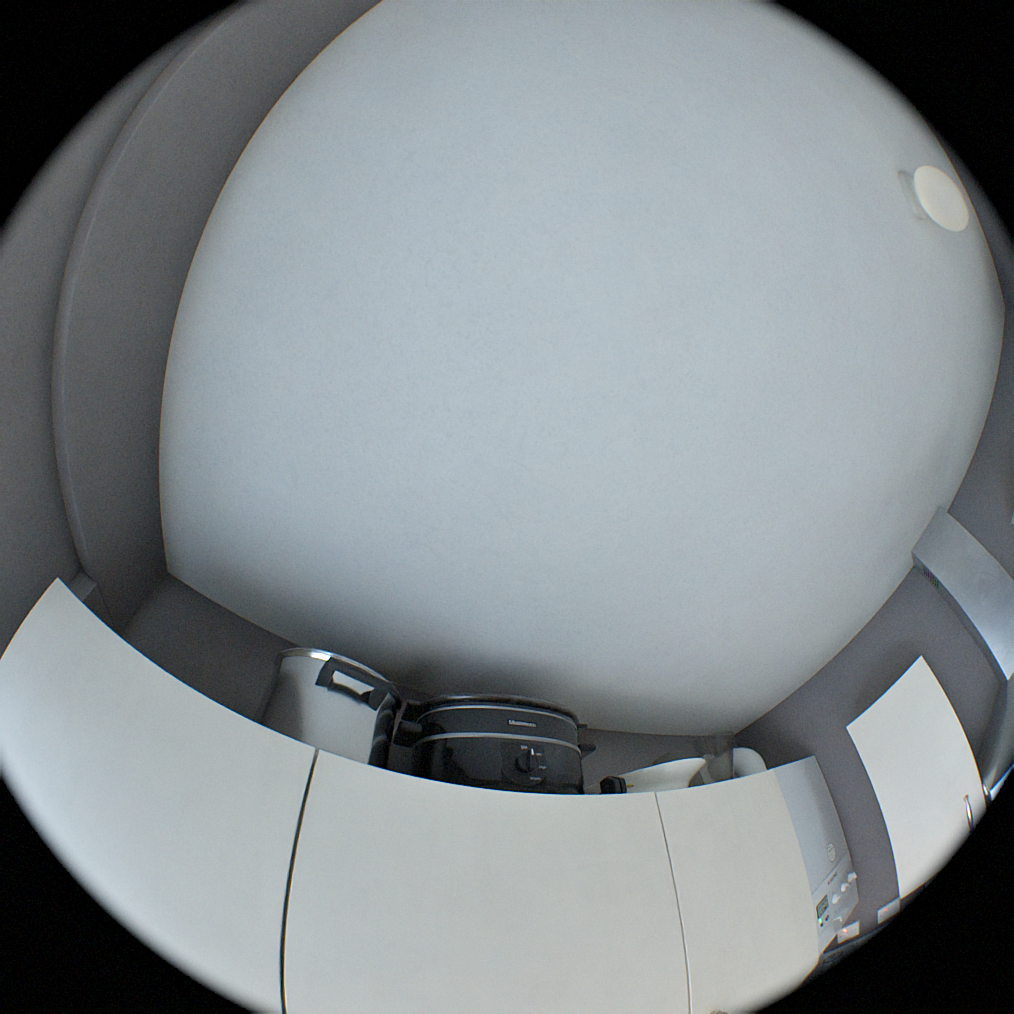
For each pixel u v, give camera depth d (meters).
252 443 0.429
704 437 0.445
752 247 0.307
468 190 0.290
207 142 0.144
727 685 0.810
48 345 0.120
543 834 0.299
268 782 0.216
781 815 0.407
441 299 0.356
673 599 0.600
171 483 0.451
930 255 0.200
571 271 0.342
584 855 0.284
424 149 0.258
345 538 0.512
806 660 0.820
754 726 1.017
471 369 0.399
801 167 0.217
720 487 0.485
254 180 0.242
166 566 0.543
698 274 0.336
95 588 0.298
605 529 0.515
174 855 0.085
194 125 0.102
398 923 0.146
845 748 0.608
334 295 0.343
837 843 0.324
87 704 0.127
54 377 0.147
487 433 0.439
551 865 0.262
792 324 0.355
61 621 0.151
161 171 0.120
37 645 0.103
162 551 0.514
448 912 0.176
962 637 0.353
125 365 0.259
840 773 0.562
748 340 0.374
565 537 0.520
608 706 0.795
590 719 0.829
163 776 0.145
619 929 0.182
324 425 0.424
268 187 0.253
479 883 0.219
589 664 0.687
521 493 0.482
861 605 0.711
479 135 0.251
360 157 0.254
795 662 0.810
